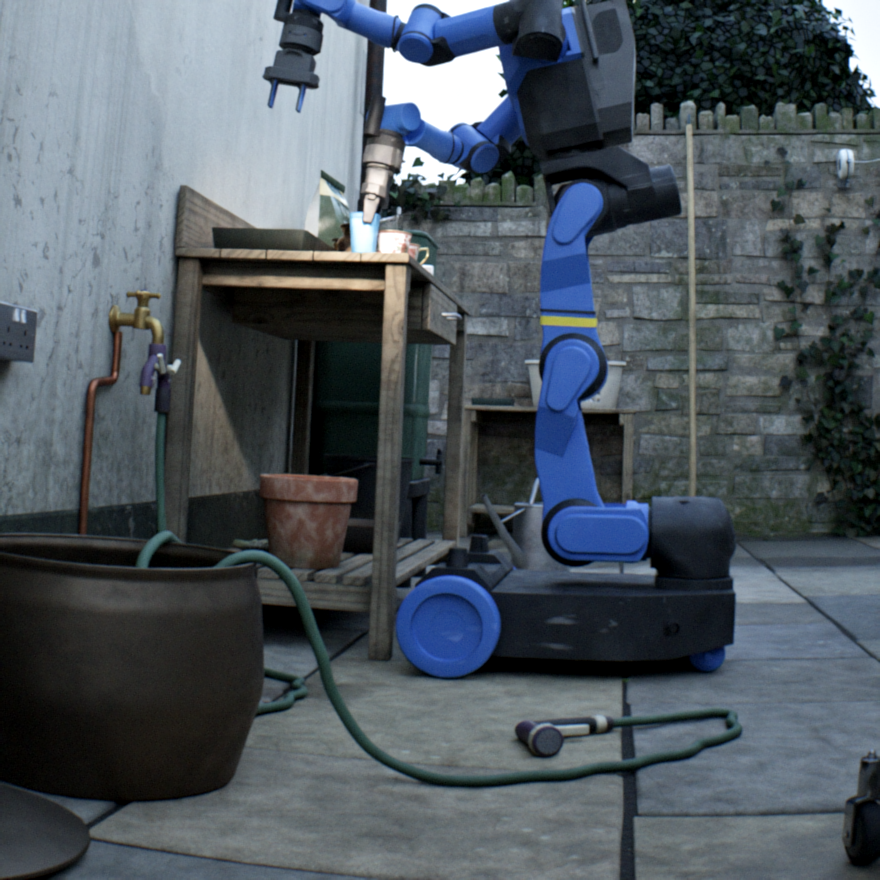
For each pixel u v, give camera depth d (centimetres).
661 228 638.9
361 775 159.1
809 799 143.9
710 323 622.3
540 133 277.4
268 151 358.9
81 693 137.6
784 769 160.2
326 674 159.7
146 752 138.9
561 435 261.3
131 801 140.8
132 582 144.1
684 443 607.7
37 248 213.6
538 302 639.2
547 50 267.2
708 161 644.4
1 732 139.2
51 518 213.7
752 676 233.8
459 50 278.1
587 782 157.7
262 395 349.8
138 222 260.5
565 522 253.3
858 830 116.3
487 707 206.7
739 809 141.6
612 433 615.4
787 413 603.7
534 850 128.0
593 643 233.9
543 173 278.2
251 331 340.3
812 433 592.5
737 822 136.3
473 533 600.2
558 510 256.9
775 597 357.8
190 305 276.8
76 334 228.6
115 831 126.3
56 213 221.4
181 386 272.1
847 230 623.2
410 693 216.8
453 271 650.9
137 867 115.2
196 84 297.8
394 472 259.9
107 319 243.2
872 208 623.5
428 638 235.6
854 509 579.7
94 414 235.5
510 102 309.8
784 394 606.5
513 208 654.8
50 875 109.4
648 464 607.6
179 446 268.5
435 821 138.9
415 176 660.2
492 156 305.5
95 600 141.8
